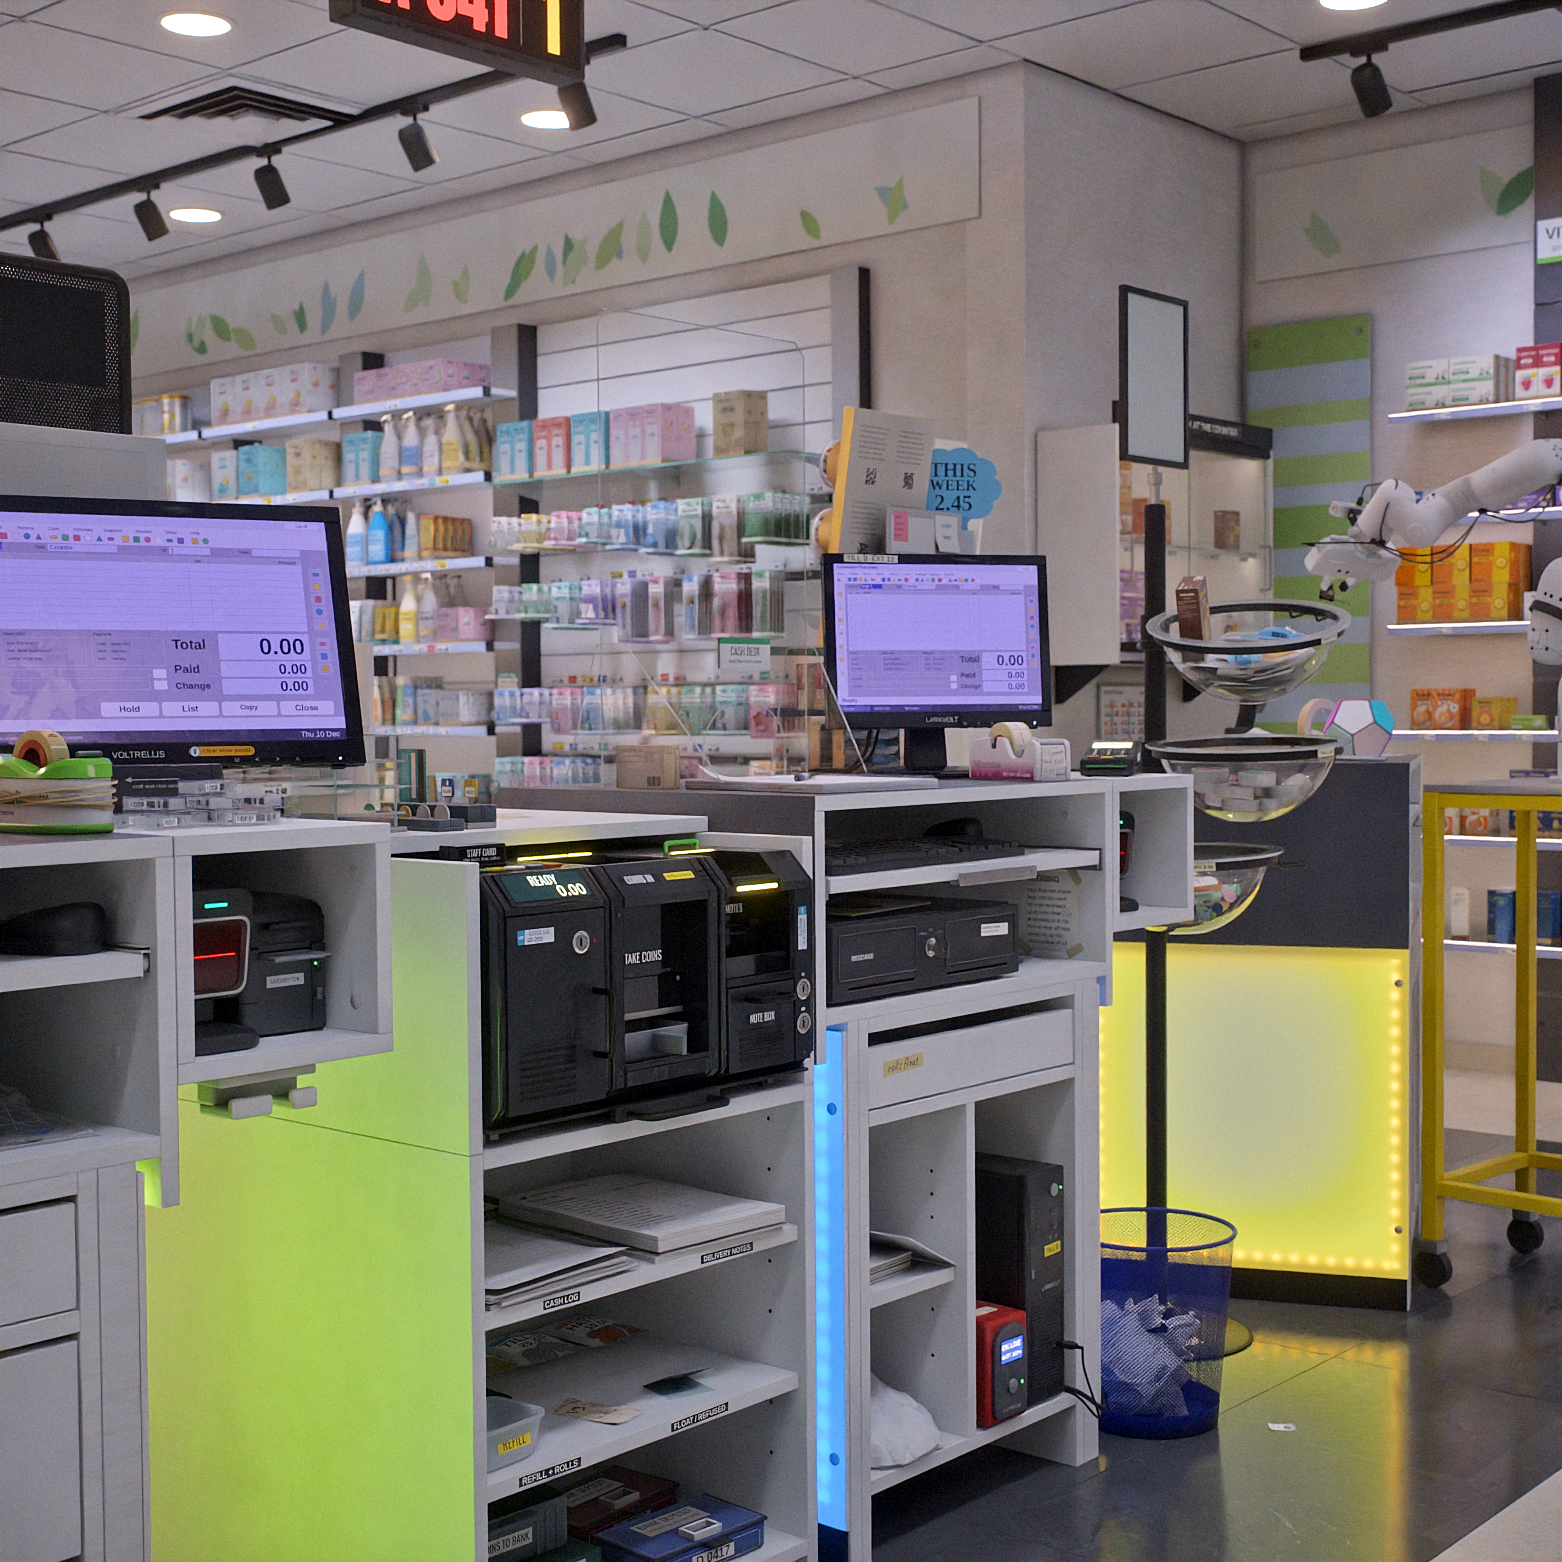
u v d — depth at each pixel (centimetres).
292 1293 248.7
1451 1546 284.8
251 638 238.1
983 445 615.1
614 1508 270.3
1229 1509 298.5
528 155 701.8
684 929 253.9
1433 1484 307.4
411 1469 235.4
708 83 622.4
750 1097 260.6
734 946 262.2
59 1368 188.0
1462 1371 359.0
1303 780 364.2
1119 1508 299.2
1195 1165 405.1
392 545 762.1
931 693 331.1
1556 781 403.4
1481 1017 650.3
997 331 610.7
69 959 190.4
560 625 686.1
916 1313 300.5
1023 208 603.6
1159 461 377.2
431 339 771.9
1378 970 393.5
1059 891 324.4
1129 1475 312.0
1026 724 334.6
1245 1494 304.1
